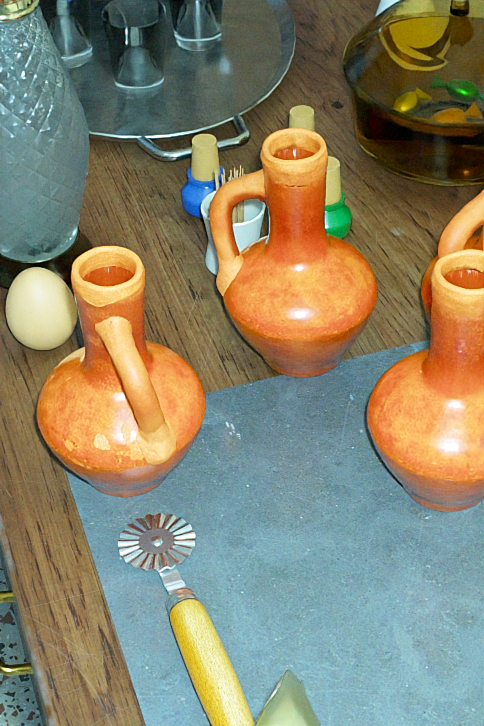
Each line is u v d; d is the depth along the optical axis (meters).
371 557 0.722
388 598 0.703
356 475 0.763
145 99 1.035
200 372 0.827
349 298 0.776
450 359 0.685
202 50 1.083
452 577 0.712
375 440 0.717
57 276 0.822
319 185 0.748
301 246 0.768
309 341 0.775
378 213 0.935
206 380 0.822
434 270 0.667
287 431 0.789
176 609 0.680
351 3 1.139
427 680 0.667
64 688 0.670
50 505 0.754
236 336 0.850
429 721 0.651
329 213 0.898
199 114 1.019
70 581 0.717
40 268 0.817
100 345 0.688
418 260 0.898
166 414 0.710
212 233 0.787
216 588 0.710
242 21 1.114
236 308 0.786
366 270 0.795
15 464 0.777
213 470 0.768
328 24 1.115
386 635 0.687
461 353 0.680
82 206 0.948
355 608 0.699
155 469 0.716
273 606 0.701
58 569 0.723
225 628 0.692
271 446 0.780
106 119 1.017
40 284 0.808
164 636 0.689
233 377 0.824
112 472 0.710
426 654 0.678
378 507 0.746
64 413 0.712
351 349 0.839
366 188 0.956
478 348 0.679
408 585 0.709
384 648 0.681
